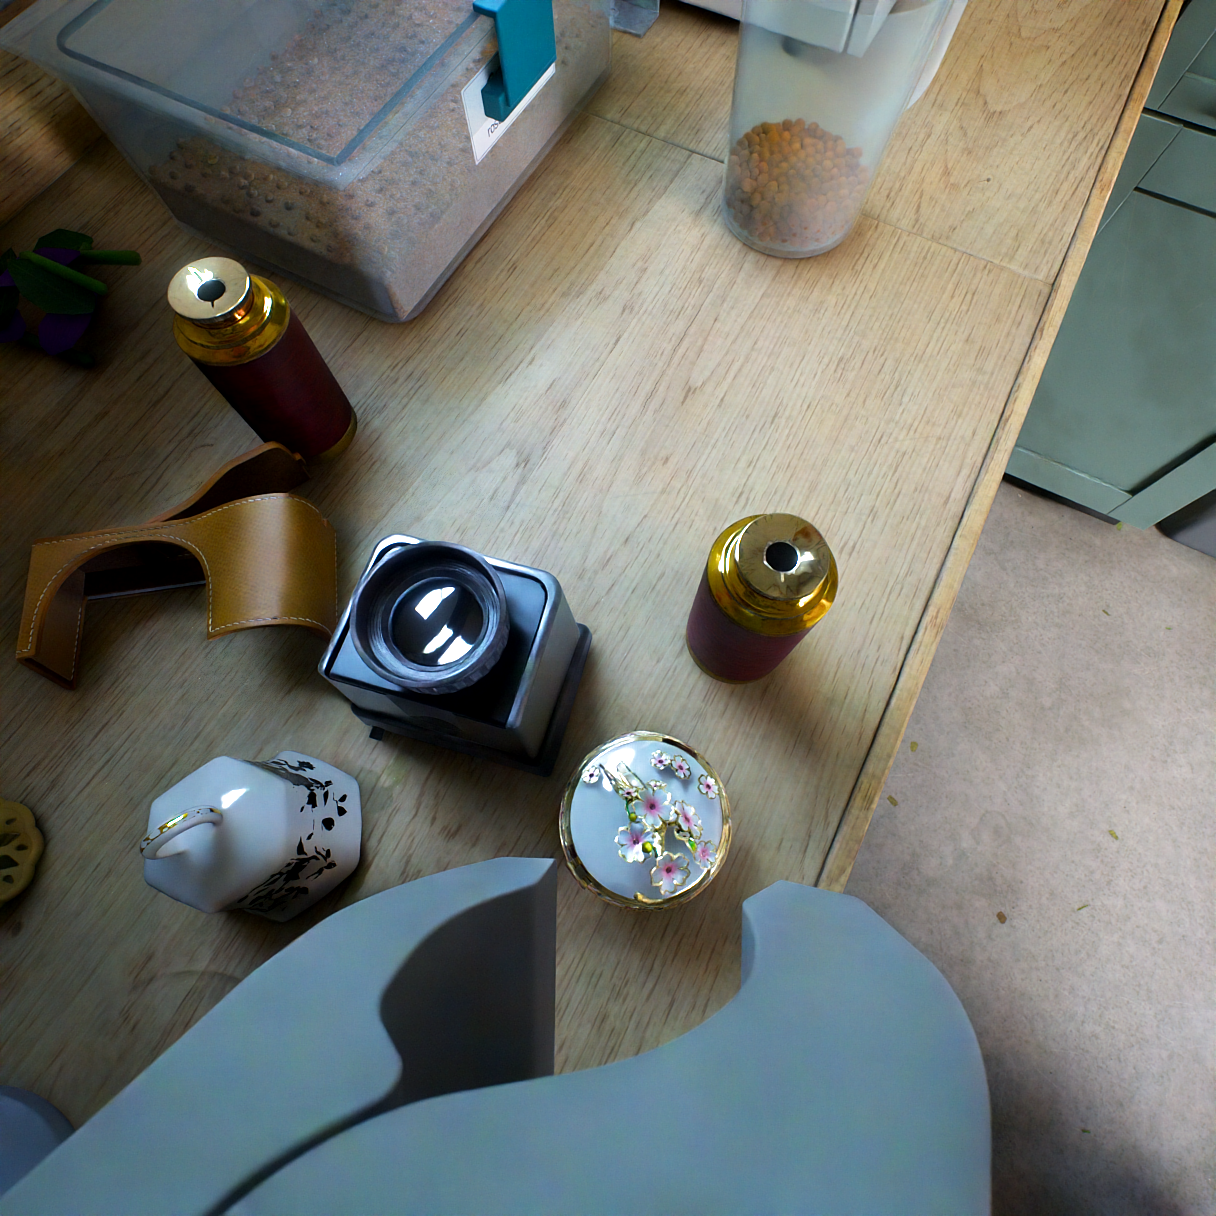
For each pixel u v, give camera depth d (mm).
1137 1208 973
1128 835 1148
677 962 285
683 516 357
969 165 445
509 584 257
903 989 77
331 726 320
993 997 1066
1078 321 965
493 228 427
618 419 378
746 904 105
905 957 88
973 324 400
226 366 290
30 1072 273
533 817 305
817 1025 69
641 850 232
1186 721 1214
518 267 416
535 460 369
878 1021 70
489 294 409
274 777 256
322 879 285
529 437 374
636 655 331
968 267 415
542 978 122
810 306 405
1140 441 1083
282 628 337
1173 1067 1033
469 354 394
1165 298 883
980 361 391
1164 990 1068
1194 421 1010
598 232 426
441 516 358
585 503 360
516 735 248
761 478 365
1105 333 961
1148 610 1287
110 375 389
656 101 467
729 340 397
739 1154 53
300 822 262
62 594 325
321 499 361
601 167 445
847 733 318
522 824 304
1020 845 1143
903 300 407
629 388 385
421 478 366
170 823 221
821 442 373
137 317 404
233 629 289
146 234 426
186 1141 53
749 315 403
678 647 333
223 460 370
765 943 88
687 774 258
